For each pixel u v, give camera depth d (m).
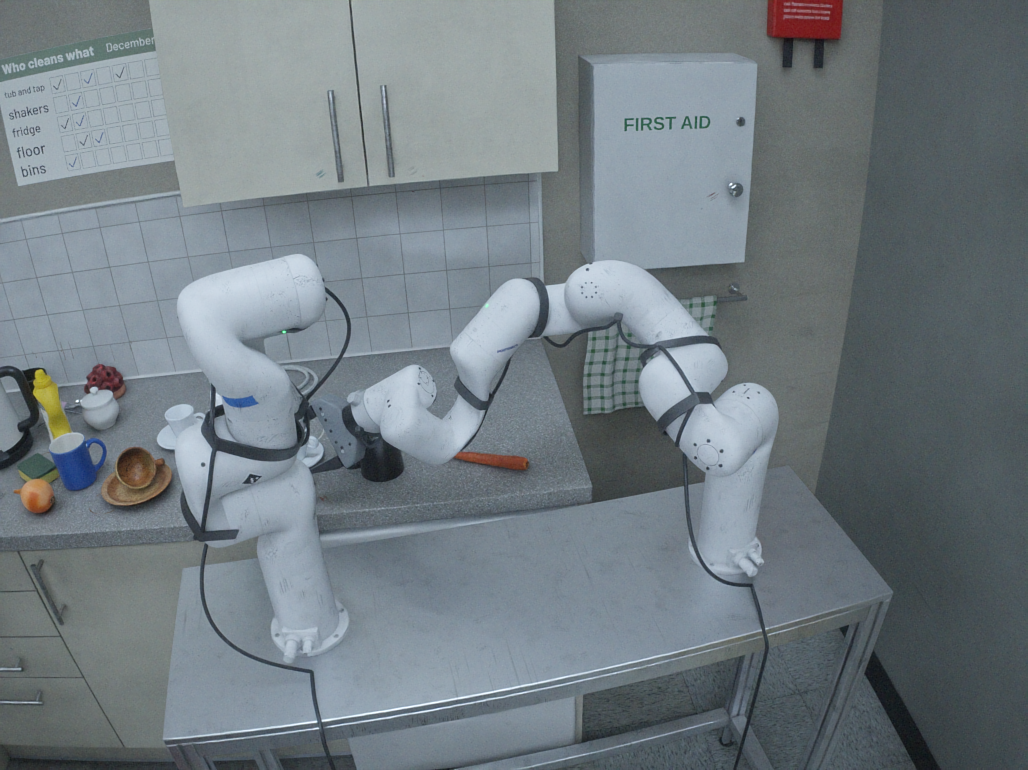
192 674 1.140
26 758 1.908
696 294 2.021
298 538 1.086
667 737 1.861
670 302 1.202
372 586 1.307
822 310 2.090
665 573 1.304
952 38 1.456
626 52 1.700
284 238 1.810
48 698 1.696
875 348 1.976
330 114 1.369
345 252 1.847
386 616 1.247
